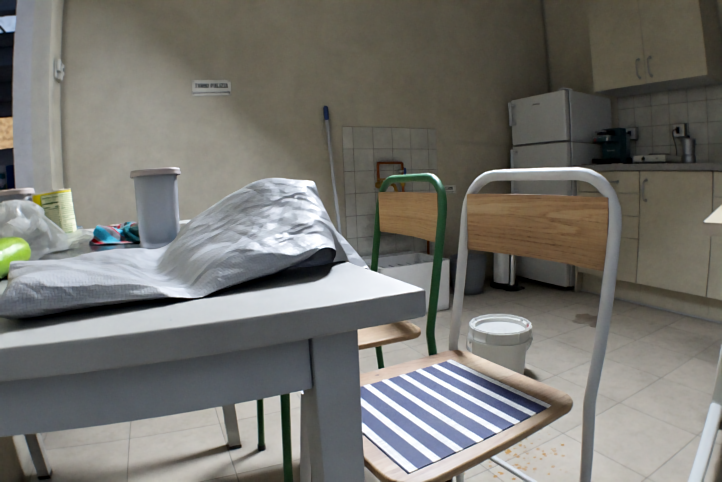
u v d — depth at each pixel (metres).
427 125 3.176
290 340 0.290
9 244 0.429
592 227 0.678
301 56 2.722
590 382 0.655
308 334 0.295
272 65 2.651
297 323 0.291
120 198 2.359
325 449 0.356
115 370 0.283
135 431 1.400
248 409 1.596
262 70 2.628
